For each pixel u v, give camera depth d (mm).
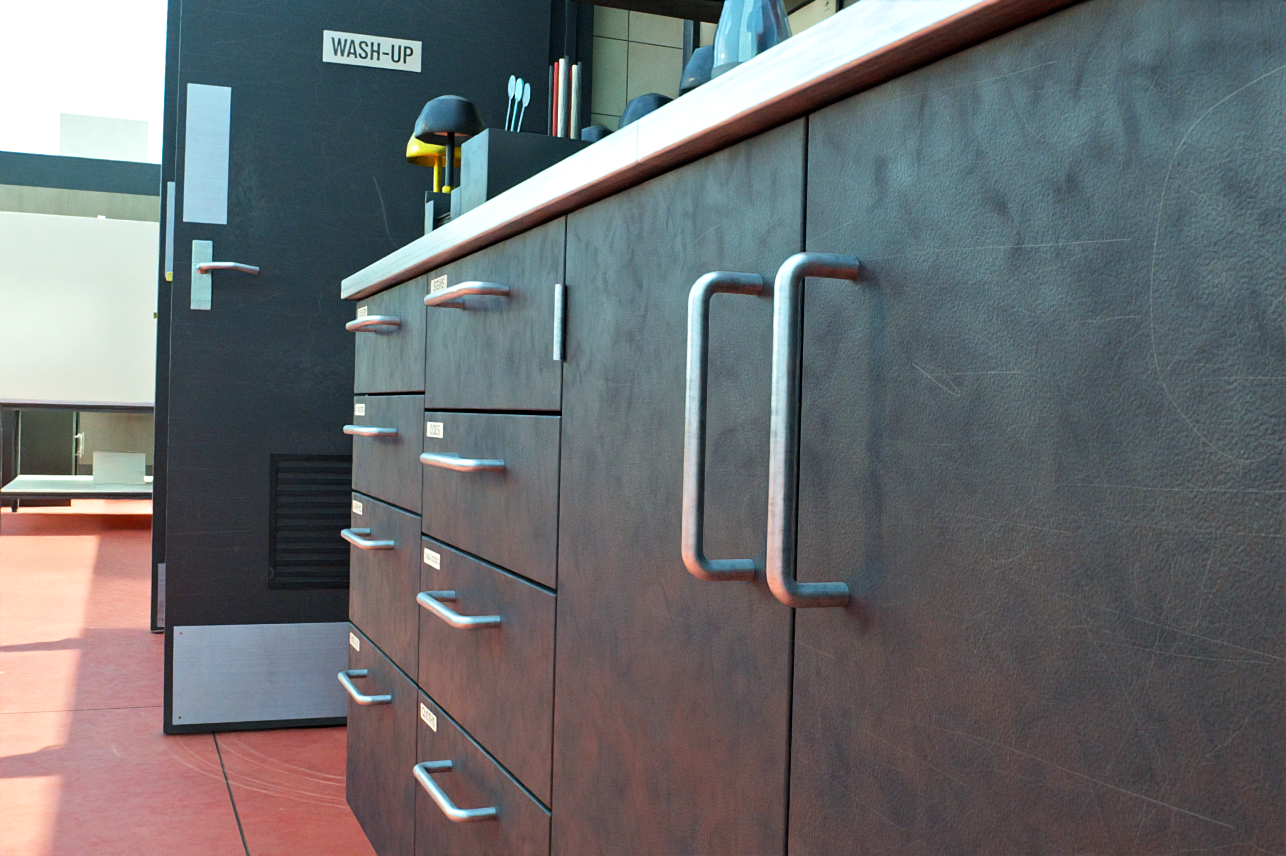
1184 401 426
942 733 548
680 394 812
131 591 4853
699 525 699
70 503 8633
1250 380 401
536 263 1100
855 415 619
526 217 1081
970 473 534
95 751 2610
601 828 926
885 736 588
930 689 557
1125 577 450
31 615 4233
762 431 708
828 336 644
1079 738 469
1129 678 446
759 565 708
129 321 7071
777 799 682
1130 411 449
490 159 1350
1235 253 407
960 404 542
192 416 2761
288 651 2840
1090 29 471
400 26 2903
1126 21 454
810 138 665
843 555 626
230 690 2798
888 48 564
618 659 902
